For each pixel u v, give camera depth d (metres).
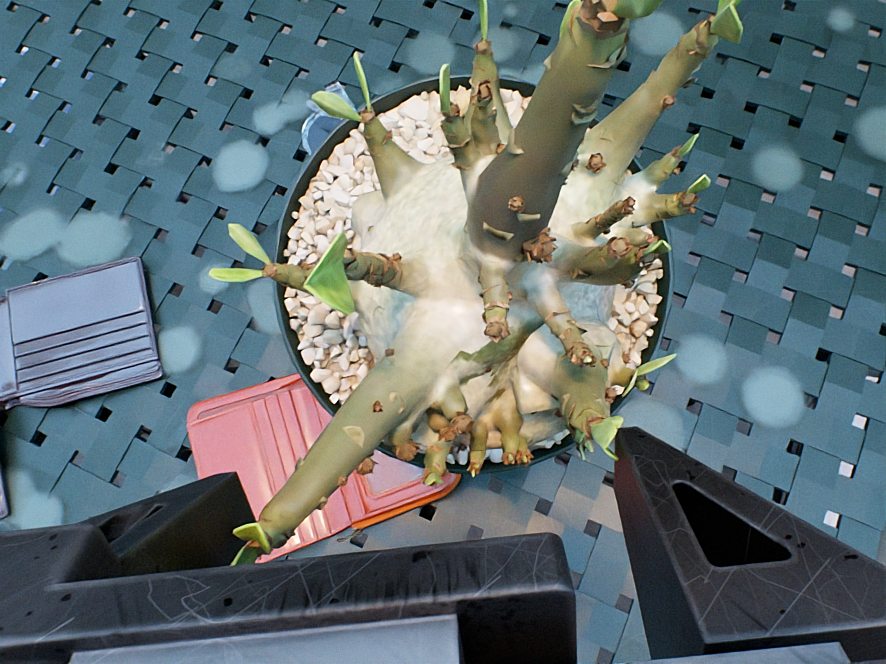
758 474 0.412
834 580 0.086
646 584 0.110
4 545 0.076
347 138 0.244
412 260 0.156
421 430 0.170
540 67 0.503
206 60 0.526
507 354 0.171
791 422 0.420
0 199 0.502
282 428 0.429
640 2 0.068
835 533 0.401
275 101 0.512
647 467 0.110
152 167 0.502
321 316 0.238
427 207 0.168
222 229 0.483
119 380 0.447
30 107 0.523
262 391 0.440
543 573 0.064
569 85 0.085
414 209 0.171
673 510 0.101
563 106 0.089
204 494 0.109
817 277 0.446
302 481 0.127
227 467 0.420
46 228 0.489
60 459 0.442
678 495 0.108
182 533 0.099
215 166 0.499
